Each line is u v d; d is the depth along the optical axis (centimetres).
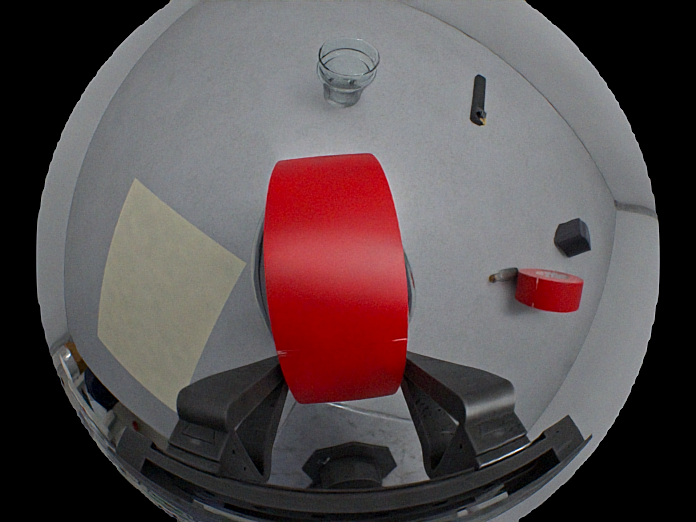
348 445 43.5
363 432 44.3
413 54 36.8
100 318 37.1
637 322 25.4
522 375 48.8
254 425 9.0
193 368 40.8
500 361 47.0
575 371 49.6
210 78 34.0
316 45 35.1
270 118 36.7
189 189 36.8
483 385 6.8
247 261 39.4
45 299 17.8
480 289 43.8
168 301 38.8
